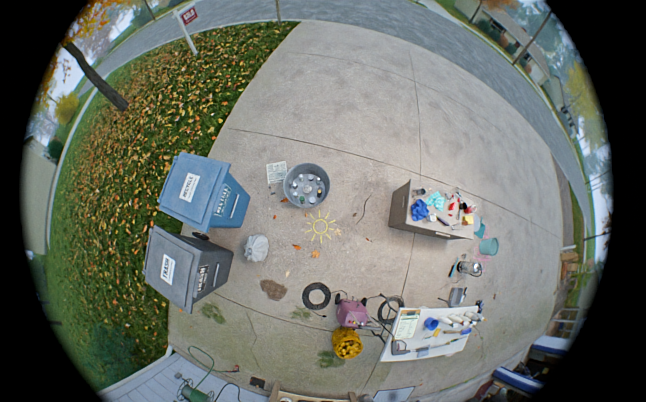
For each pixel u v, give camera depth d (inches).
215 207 50.49
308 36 133.96
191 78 116.80
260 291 76.69
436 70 127.91
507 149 106.23
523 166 102.65
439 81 122.34
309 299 76.33
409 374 60.35
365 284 78.53
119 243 75.66
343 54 124.45
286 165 94.38
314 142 98.42
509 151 105.84
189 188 50.67
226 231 84.24
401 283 78.31
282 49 126.14
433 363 61.24
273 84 111.79
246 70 117.59
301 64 118.81
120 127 105.89
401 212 73.47
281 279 78.76
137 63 152.03
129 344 50.26
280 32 138.76
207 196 50.10
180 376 41.01
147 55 155.30
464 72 135.49
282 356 66.48
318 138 99.18
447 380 53.70
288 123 101.86
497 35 247.15
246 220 86.10
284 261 81.21
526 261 75.83
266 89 110.35
